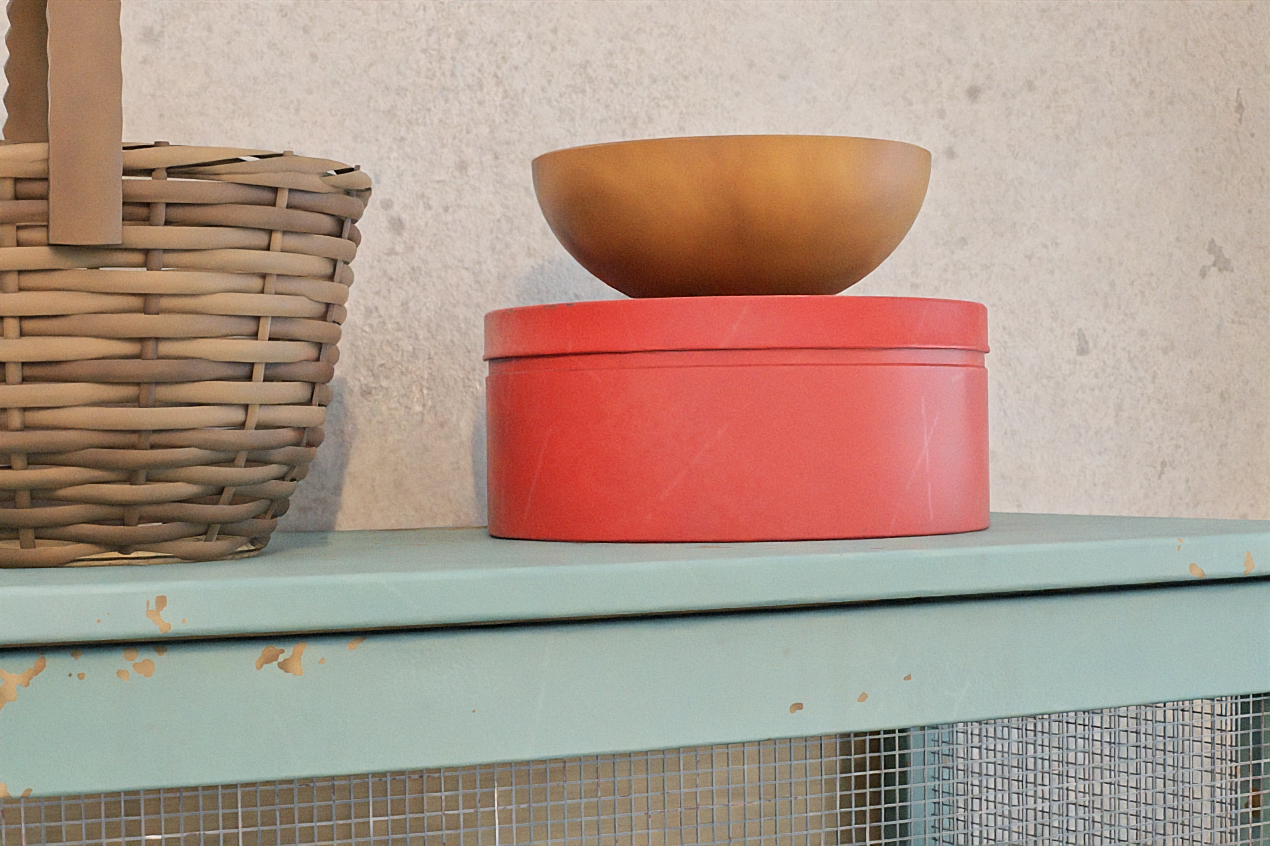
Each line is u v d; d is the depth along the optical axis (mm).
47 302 727
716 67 1144
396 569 730
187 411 754
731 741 783
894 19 1193
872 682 809
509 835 1077
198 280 748
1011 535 895
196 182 741
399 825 1052
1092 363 1251
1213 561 866
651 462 880
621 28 1120
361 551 849
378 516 1060
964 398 920
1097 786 1251
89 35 719
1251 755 902
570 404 897
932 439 903
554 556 796
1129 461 1262
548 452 905
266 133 1037
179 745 694
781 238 914
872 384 885
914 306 896
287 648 710
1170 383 1276
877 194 921
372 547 879
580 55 1109
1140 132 1268
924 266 1200
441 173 1076
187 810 1006
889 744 1165
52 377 735
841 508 880
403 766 728
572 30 1108
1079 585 837
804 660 796
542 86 1100
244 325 767
